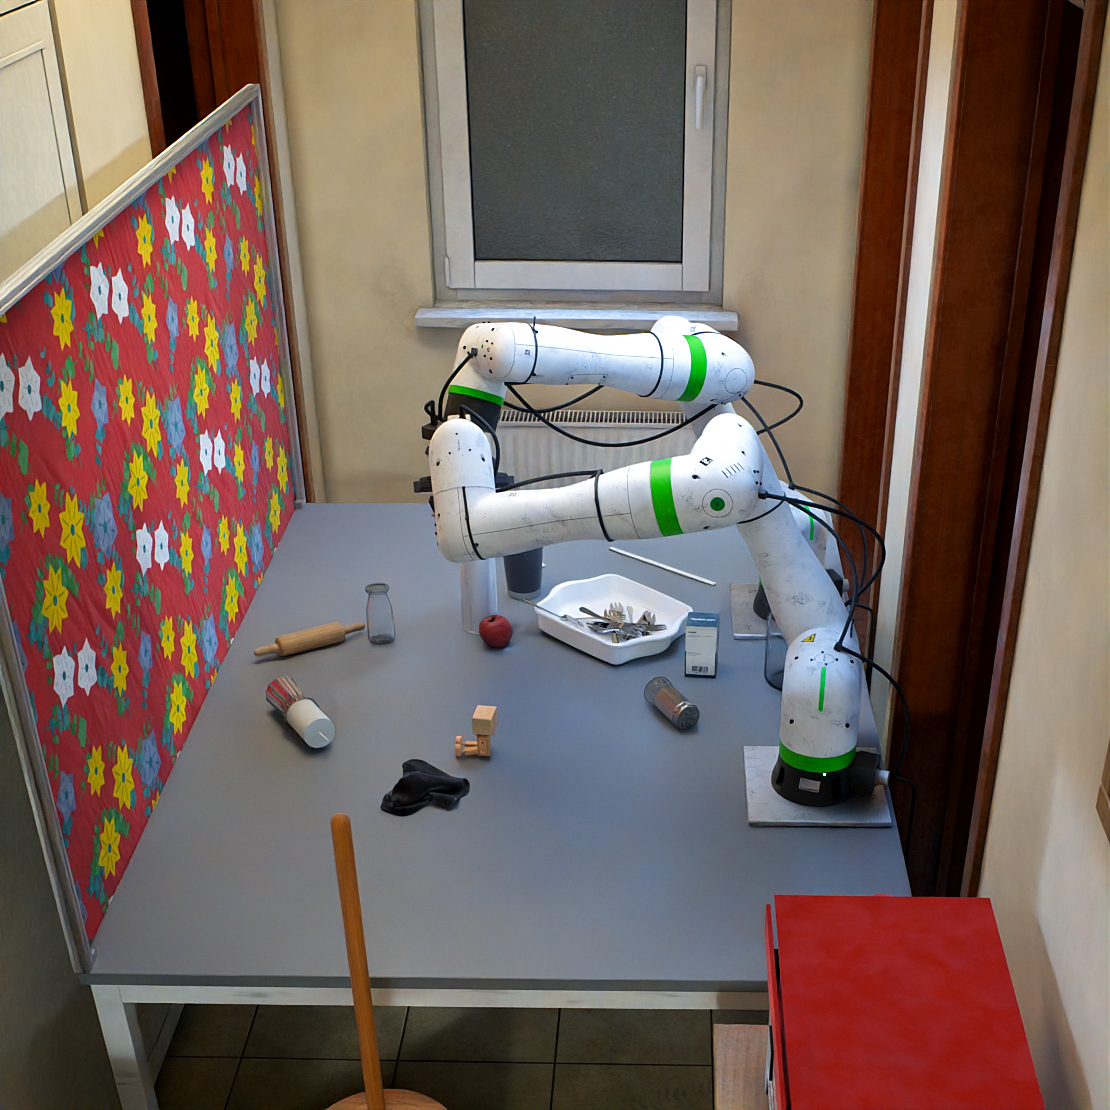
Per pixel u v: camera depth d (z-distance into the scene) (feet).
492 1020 11.355
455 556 8.673
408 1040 11.169
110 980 7.982
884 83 12.703
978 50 8.697
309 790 9.345
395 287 14.271
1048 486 6.830
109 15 9.056
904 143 12.969
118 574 8.488
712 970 8.043
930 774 11.431
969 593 10.612
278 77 13.084
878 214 13.300
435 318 14.155
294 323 13.724
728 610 11.311
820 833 9.049
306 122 13.458
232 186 10.591
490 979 7.975
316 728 9.608
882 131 12.917
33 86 8.063
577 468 14.808
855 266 13.618
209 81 12.411
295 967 8.017
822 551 10.887
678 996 8.082
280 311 11.851
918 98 10.170
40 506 7.369
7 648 6.904
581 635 10.622
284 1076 10.852
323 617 11.153
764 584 9.285
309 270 14.184
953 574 10.534
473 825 9.070
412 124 13.469
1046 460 6.868
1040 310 9.528
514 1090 10.776
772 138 13.520
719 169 13.904
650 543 12.223
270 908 8.413
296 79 13.258
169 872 8.663
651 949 8.175
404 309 14.385
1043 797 6.868
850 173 13.681
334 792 9.331
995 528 10.301
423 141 13.605
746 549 12.156
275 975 7.966
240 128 10.752
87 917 8.085
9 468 6.995
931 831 11.714
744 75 13.230
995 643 10.825
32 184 8.106
